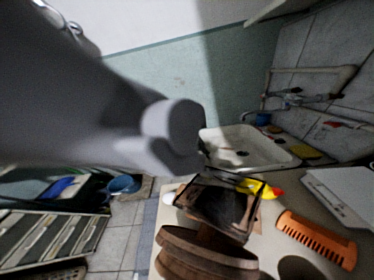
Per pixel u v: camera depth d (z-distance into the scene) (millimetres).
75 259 838
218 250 156
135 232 915
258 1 370
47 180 1026
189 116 66
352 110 320
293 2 260
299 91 441
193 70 521
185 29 411
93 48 437
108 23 387
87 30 397
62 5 351
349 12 261
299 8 312
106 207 1155
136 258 774
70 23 379
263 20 343
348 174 236
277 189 263
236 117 772
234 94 632
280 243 215
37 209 912
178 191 246
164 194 318
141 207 1085
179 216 289
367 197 198
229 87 598
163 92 596
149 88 54
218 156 740
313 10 317
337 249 192
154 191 1210
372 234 204
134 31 407
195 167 76
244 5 375
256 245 219
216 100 656
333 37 301
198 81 562
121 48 442
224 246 187
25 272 766
